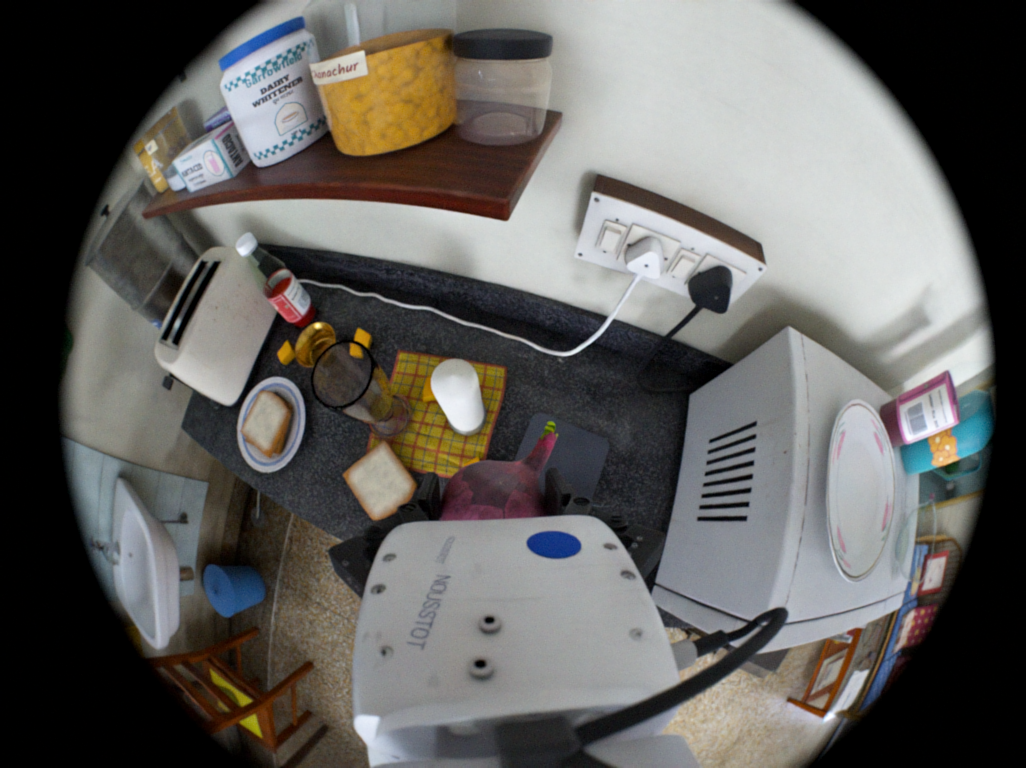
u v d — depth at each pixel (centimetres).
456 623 7.2
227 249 37.6
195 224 46.8
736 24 8.4
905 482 24.0
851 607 18.3
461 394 35.1
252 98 11.2
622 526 14.9
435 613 7.5
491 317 57.1
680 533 41.6
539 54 12.8
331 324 54.6
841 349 34.7
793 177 18.8
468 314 57.0
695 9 8.8
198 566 76.5
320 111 17.7
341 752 70.2
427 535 11.9
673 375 56.1
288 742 62.9
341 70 10.7
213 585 74.1
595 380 54.6
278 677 83.4
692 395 52.3
